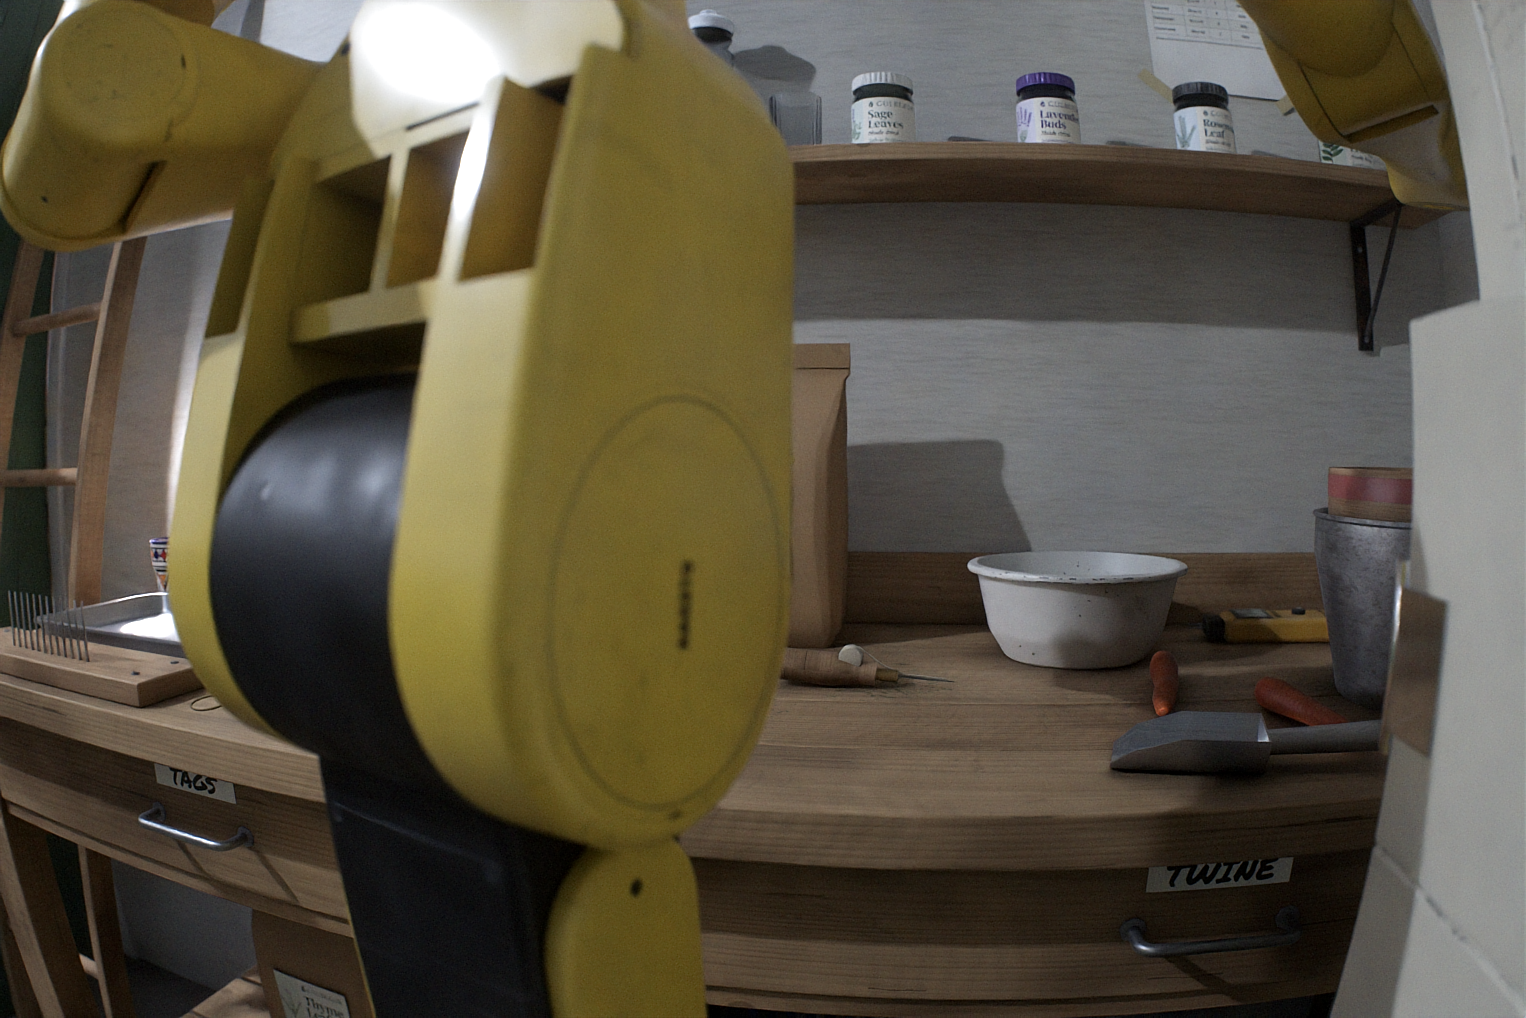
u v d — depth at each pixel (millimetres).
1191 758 597
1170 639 1078
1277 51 403
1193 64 1139
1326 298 1134
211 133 334
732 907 644
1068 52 1171
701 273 301
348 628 259
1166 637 1091
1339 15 346
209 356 321
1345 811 528
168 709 718
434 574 241
